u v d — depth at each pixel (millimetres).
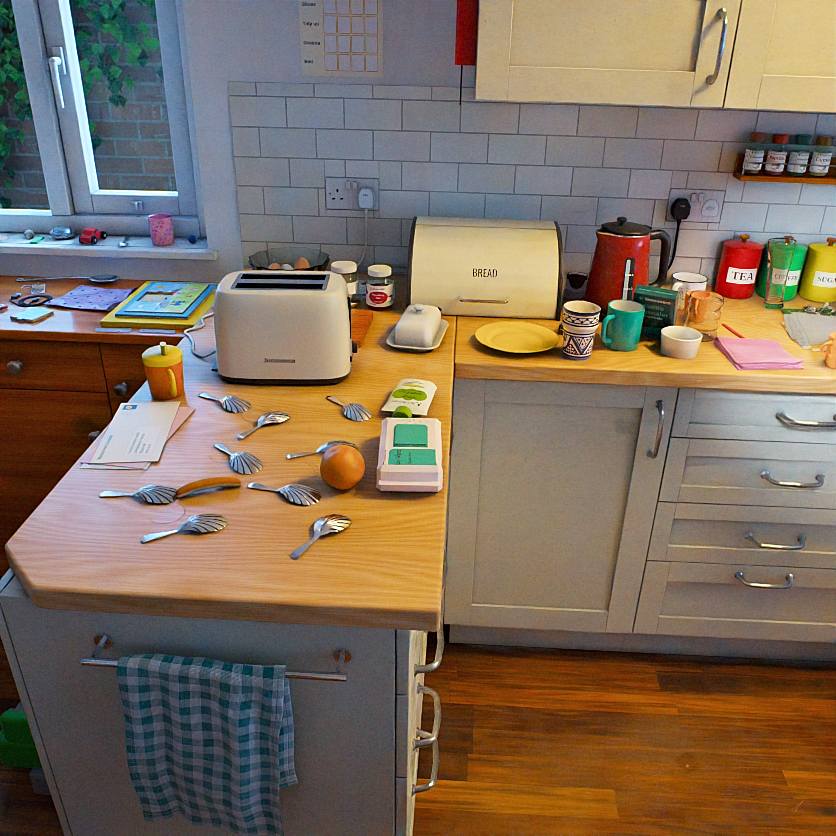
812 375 1670
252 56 2000
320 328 1514
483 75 1689
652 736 1923
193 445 1353
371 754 1166
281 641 1070
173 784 1162
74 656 1106
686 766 1846
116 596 1015
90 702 1148
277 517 1170
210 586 1028
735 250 2049
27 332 1912
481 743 1896
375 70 1999
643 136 2033
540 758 1861
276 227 2198
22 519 2200
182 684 1047
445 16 1934
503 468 1863
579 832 1693
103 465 1286
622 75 1673
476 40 1676
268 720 1066
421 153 2084
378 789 1202
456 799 1759
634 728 1944
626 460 1835
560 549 1963
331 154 2098
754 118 1997
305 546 1103
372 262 2230
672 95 1686
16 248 2237
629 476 1854
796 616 2023
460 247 1935
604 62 1670
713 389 1731
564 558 1976
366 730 1142
